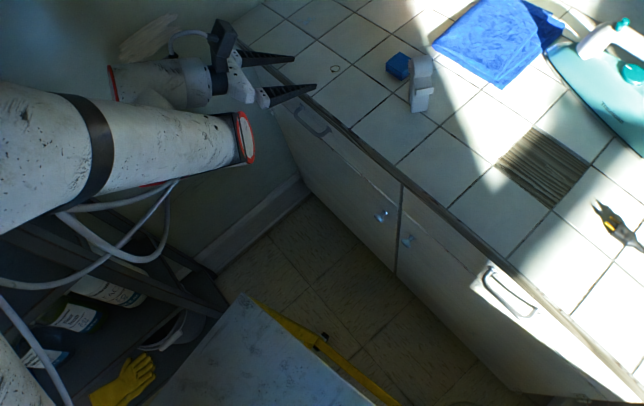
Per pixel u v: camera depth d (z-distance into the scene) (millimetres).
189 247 1337
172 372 1276
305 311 1423
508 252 515
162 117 332
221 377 560
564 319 478
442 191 573
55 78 664
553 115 592
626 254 479
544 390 816
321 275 1472
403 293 1383
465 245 648
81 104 230
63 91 691
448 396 1207
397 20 751
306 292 1454
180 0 730
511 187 555
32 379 293
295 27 798
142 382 1264
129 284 769
